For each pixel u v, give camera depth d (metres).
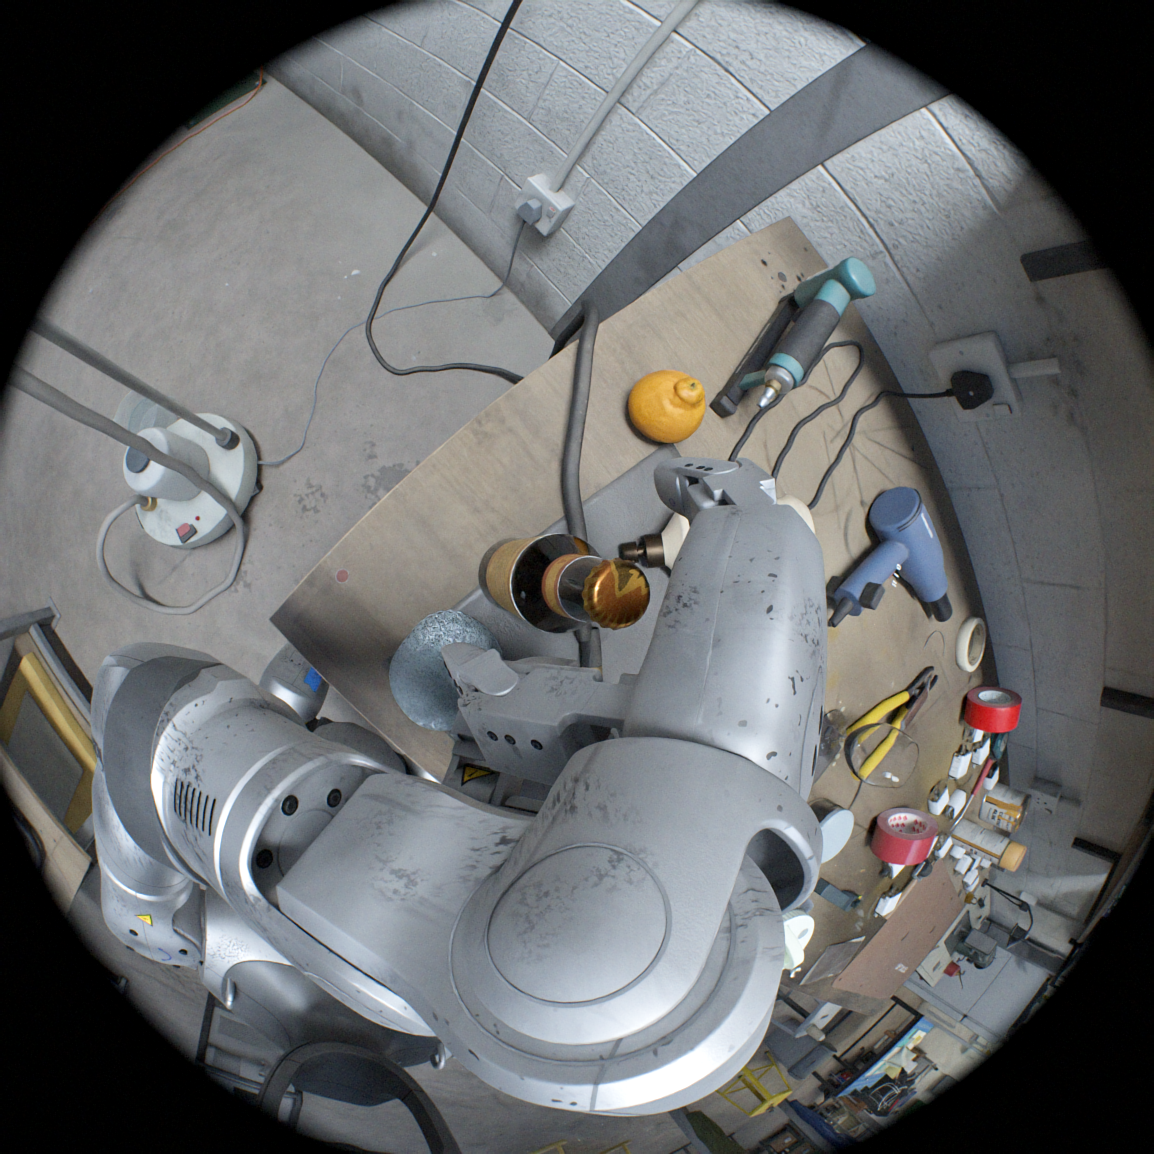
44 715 0.691
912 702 0.661
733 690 0.094
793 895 0.087
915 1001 3.553
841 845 0.581
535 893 0.062
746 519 0.127
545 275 1.099
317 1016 0.178
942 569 0.577
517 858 0.072
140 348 0.876
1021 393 0.443
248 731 0.100
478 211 1.025
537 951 0.053
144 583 0.982
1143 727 0.457
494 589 0.369
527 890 0.063
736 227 0.621
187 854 0.083
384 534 0.404
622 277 0.915
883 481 0.610
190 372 0.966
